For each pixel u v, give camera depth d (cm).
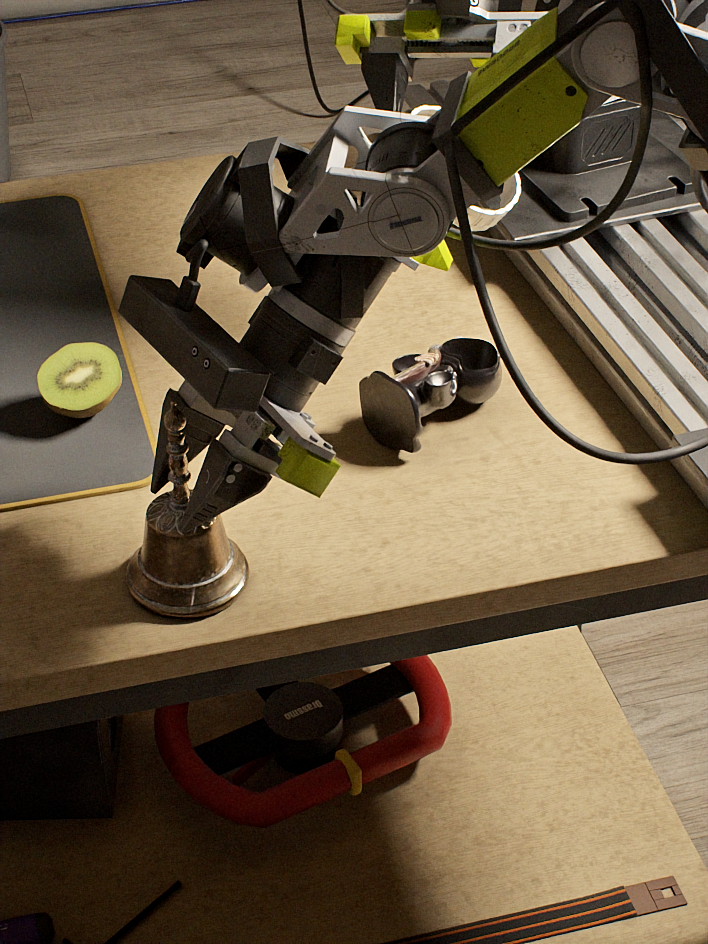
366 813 164.6
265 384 99.2
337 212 102.7
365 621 110.7
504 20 122.3
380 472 121.1
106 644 108.2
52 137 312.7
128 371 129.9
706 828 191.2
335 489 119.7
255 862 160.2
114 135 313.2
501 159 96.4
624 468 121.4
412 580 112.6
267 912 155.9
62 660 107.1
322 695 168.7
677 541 115.5
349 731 172.6
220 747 164.9
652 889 157.4
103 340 133.0
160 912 155.9
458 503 118.5
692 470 118.8
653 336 126.7
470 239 93.8
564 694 176.5
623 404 127.1
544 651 181.2
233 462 103.9
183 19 350.5
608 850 161.2
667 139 148.2
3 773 160.0
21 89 327.1
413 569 113.4
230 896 157.3
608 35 90.5
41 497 118.6
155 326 103.1
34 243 143.8
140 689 114.1
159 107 321.4
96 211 148.4
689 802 194.0
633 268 136.2
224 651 109.0
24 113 319.7
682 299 130.4
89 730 156.8
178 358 101.1
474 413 126.3
